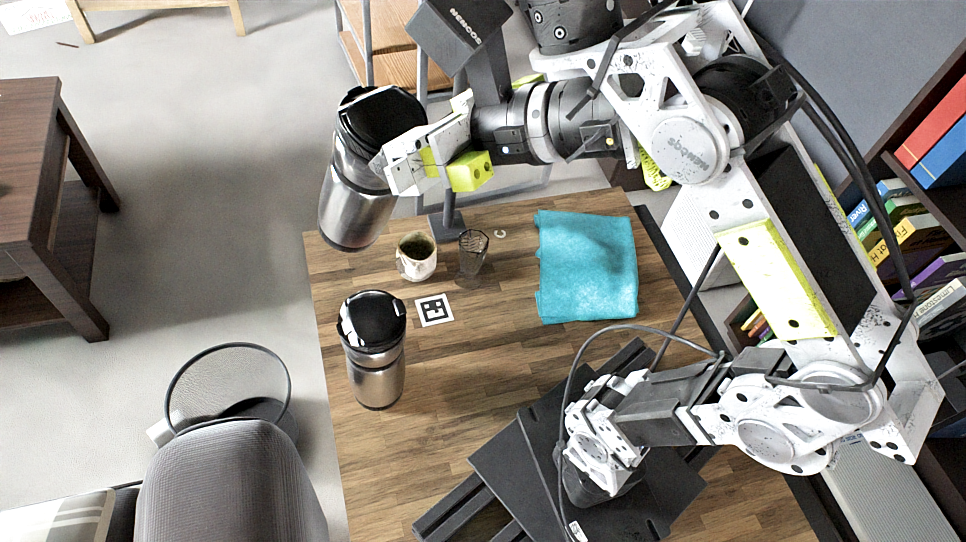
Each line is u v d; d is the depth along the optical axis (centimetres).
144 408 154.6
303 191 202.8
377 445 80.9
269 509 86.9
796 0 176.6
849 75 163.3
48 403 152.5
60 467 144.1
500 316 95.0
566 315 95.6
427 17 38.9
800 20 176.3
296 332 172.0
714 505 81.5
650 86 33.5
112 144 205.2
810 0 171.8
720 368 52.5
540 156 43.8
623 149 39.9
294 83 234.1
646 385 60.5
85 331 158.2
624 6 188.3
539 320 95.4
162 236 185.8
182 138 210.5
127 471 145.3
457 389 87.0
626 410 57.7
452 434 83.0
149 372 160.2
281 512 88.2
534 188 214.7
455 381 87.7
